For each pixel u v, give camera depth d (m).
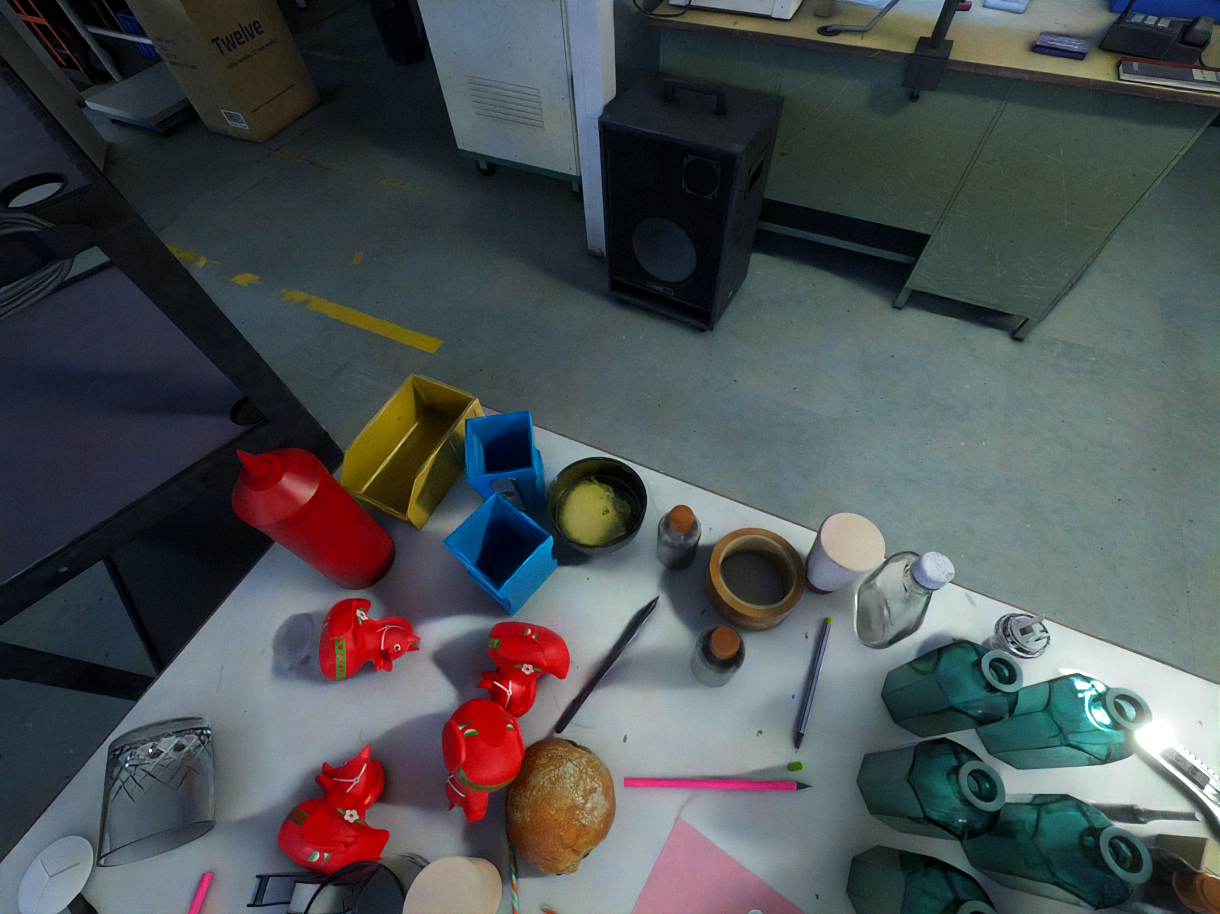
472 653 0.577
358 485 0.677
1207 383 1.668
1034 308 1.679
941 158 1.473
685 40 1.518
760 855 0.474
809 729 0.526
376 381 1.804
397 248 2.192
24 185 0.581
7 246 0.538
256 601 0.618
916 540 1.426
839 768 0.507
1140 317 1.828
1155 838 0.470
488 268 2.101
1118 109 1.245
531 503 0.659
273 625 0.602
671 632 0.581
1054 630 0.567
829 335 1.838
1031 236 1.526
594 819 0.454
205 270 2.162
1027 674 0.545
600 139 1.465
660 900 0.460
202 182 2.520
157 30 2.387
